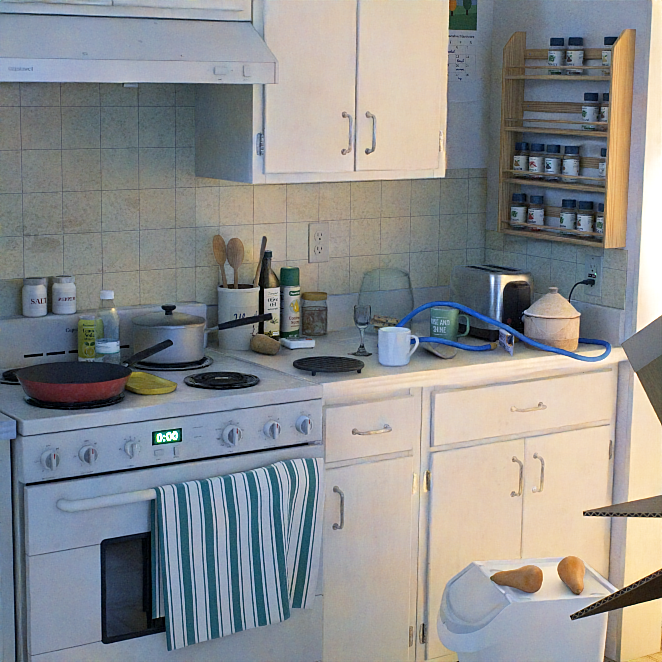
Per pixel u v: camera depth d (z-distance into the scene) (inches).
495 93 178.03
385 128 155.80
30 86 146.94
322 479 138.77
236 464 135.70
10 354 146.60
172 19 141.29
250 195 162.48
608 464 165.20
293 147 150.00
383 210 172.49
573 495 162.85
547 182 167.27
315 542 139.16
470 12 175.08
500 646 136.63
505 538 158.30
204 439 134.09
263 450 139.25
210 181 159.52
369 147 155.06
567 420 160.67
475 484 154.85
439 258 178.03
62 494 126.59
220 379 140.25
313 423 140.37
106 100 151.57
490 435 154.97
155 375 140.89
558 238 166.44
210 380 139.60
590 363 160.02
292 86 148.87
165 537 130.72
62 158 149.91
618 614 167.73
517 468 157.74
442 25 158.41
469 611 139.09
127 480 129.80
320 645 144.06
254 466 136.80
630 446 163.92
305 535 138.62
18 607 128.47
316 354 155.87
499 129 177.97
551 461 160.28
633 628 168.51
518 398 156.33
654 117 158.39
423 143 158.78
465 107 177.07
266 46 143.44
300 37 148.53
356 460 146.55
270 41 146.73
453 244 178.87
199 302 158.57
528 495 159.19
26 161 147.87
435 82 158.44
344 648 148.63
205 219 159.88
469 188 178.93
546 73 170.26
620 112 158.54
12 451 126.57
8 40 129.34
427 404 150.37
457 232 178.93
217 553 133.57
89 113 150.77
